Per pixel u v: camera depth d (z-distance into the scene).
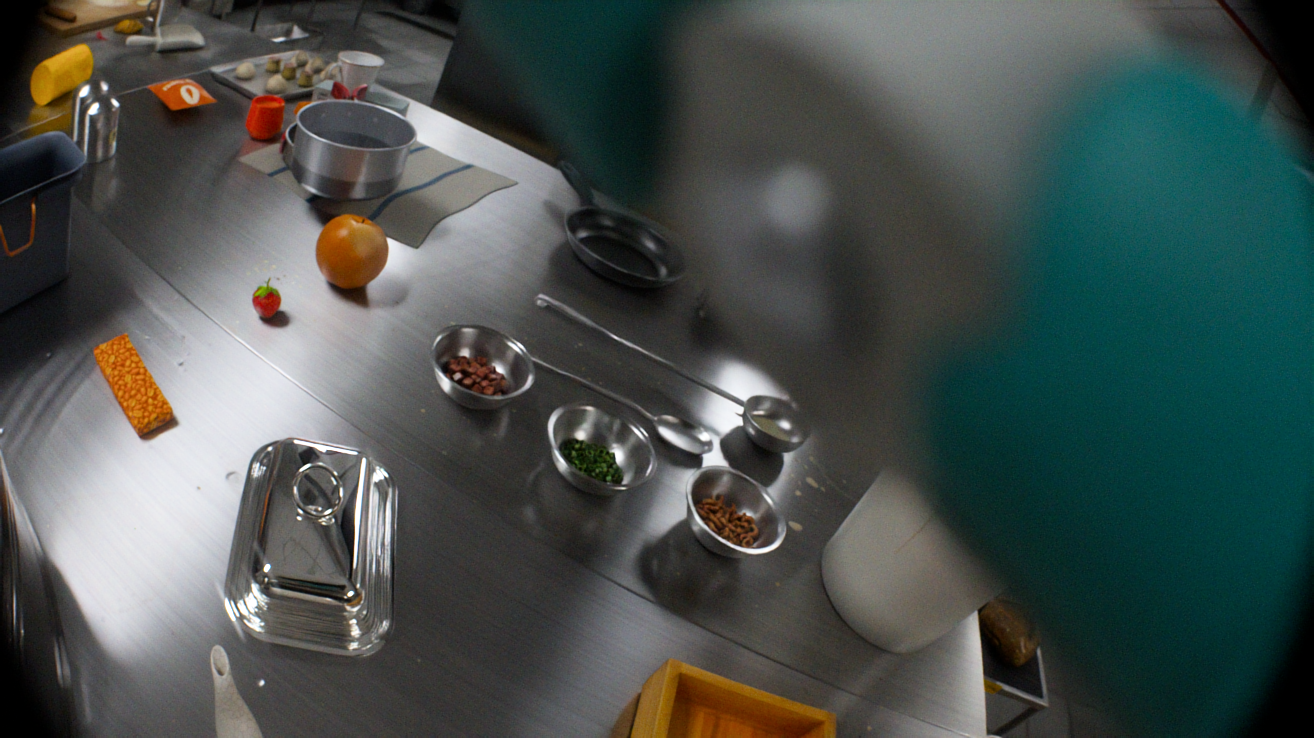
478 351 0.677
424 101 3.560
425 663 0.411
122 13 1.006
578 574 0.539
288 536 0.379
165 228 0.609
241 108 0.914
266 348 0.564
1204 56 2.706
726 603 0.581
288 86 1.050
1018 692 1.065
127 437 0.405
